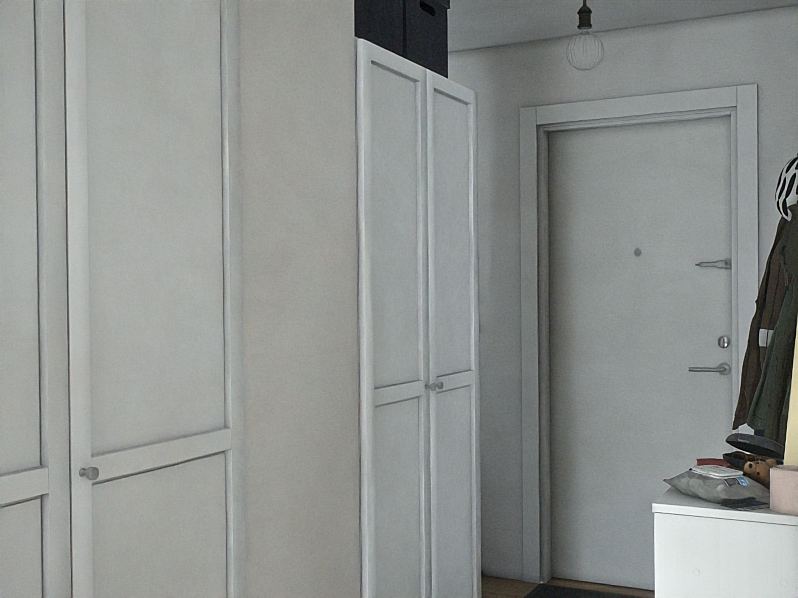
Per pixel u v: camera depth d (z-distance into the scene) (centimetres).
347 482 252.6
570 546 439.1
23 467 157.6
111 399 175.4
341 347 250.1
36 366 160.1
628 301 425.3
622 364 426.9
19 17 157.2
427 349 291.6
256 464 216.6
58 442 162.7
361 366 258.1
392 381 273.7
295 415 230.7
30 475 157.4
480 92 448.2
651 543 422.2
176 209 191.5
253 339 215.7
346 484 252.1
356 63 257.8
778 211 389.2
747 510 173.6
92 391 171.2
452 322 311.1
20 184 157.3
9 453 155.1
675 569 179.0
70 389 165.2
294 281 230.5
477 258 326.9
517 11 389.5
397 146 277.0
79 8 167.2
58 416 162.7
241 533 208.2
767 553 171.5
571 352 437.6
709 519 176.1
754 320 369.0
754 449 217.4
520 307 440.7
